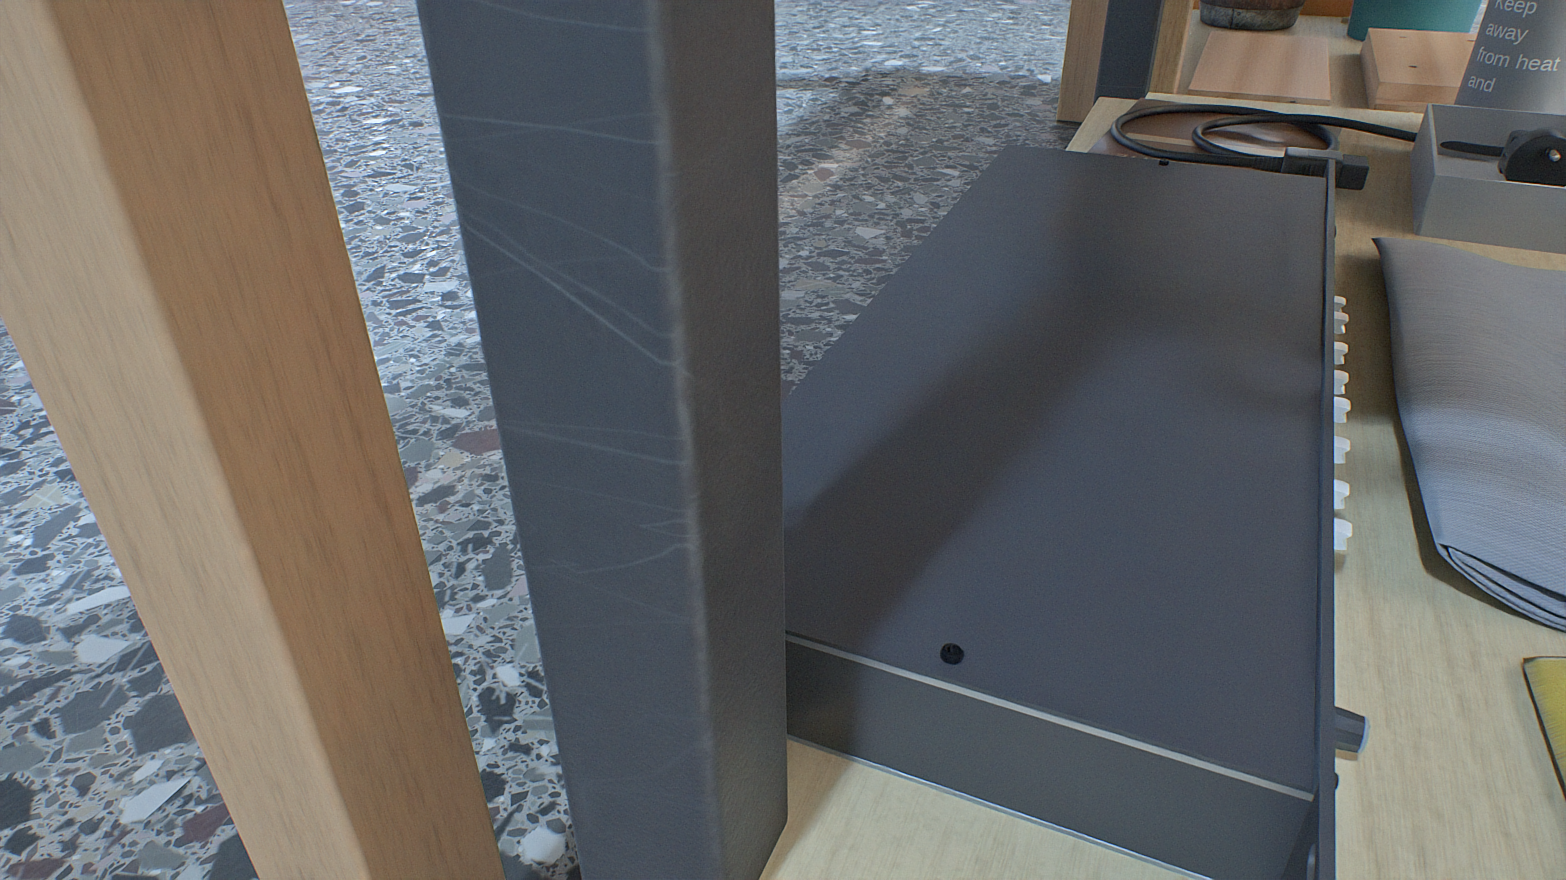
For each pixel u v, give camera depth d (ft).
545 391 0.558
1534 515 1.089
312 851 1.073
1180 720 0.781
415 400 3.038
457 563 2.400
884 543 0.966
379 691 1.019
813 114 5.566
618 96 0.450
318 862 1.081
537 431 0.576
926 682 0.833
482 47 0.465
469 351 3.296
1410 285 1.582
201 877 1.722
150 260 0.707
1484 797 0.881
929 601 0.897
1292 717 0.783
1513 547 1.055
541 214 0.499
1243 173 1.838
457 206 0.520
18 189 0.706
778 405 0.647
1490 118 2.225
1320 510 0.999
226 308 0.770
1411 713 0.959
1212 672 0.822
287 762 0.991
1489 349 1.402
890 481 1.051
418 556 1.032
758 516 0.654
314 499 0.888
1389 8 3.751
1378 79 3.038
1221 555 0.945
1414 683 0.990
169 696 2.064
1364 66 3.463
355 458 0.923
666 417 0.533
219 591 0.877
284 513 0.861
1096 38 5.129
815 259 3.889
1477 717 0.954
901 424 1.143
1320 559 0.933
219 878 1.720
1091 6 5.067
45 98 0.649
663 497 0.563
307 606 0.906
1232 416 1.148
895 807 0.878
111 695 2.069
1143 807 0.803
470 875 1.243
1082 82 5.256
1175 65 3.042
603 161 0.470
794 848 0.846
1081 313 1.372
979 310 1.385
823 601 0.899
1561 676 0.960
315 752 0.960
